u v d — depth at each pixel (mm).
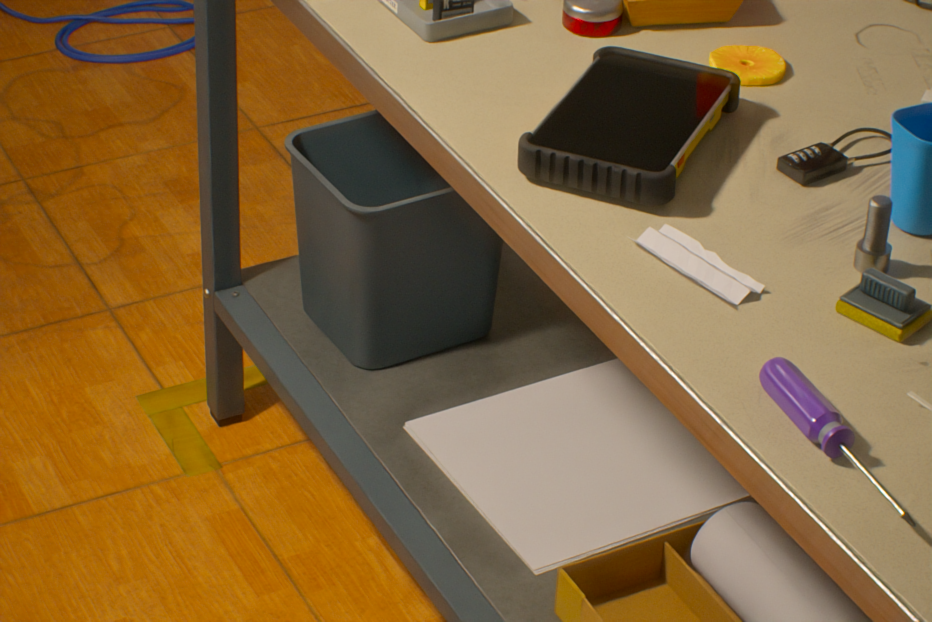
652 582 2398
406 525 2469
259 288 2847
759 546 2311
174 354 3100
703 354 1745
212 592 2692
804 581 2265
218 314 2841
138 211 3408
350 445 2585
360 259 2604
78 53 3816
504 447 2586
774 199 1945
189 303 3206
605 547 2447
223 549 2760
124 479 2866
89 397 3009
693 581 2340
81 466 2884
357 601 2691
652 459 2579
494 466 2556
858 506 1594
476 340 2771
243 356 3103
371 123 2746
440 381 2696
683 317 1787
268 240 3354
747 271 1847
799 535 1606
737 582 2305
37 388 3020
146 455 2909
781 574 2277
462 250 2668
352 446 2583
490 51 2154
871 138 2044
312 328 2778
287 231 3377
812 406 1649
